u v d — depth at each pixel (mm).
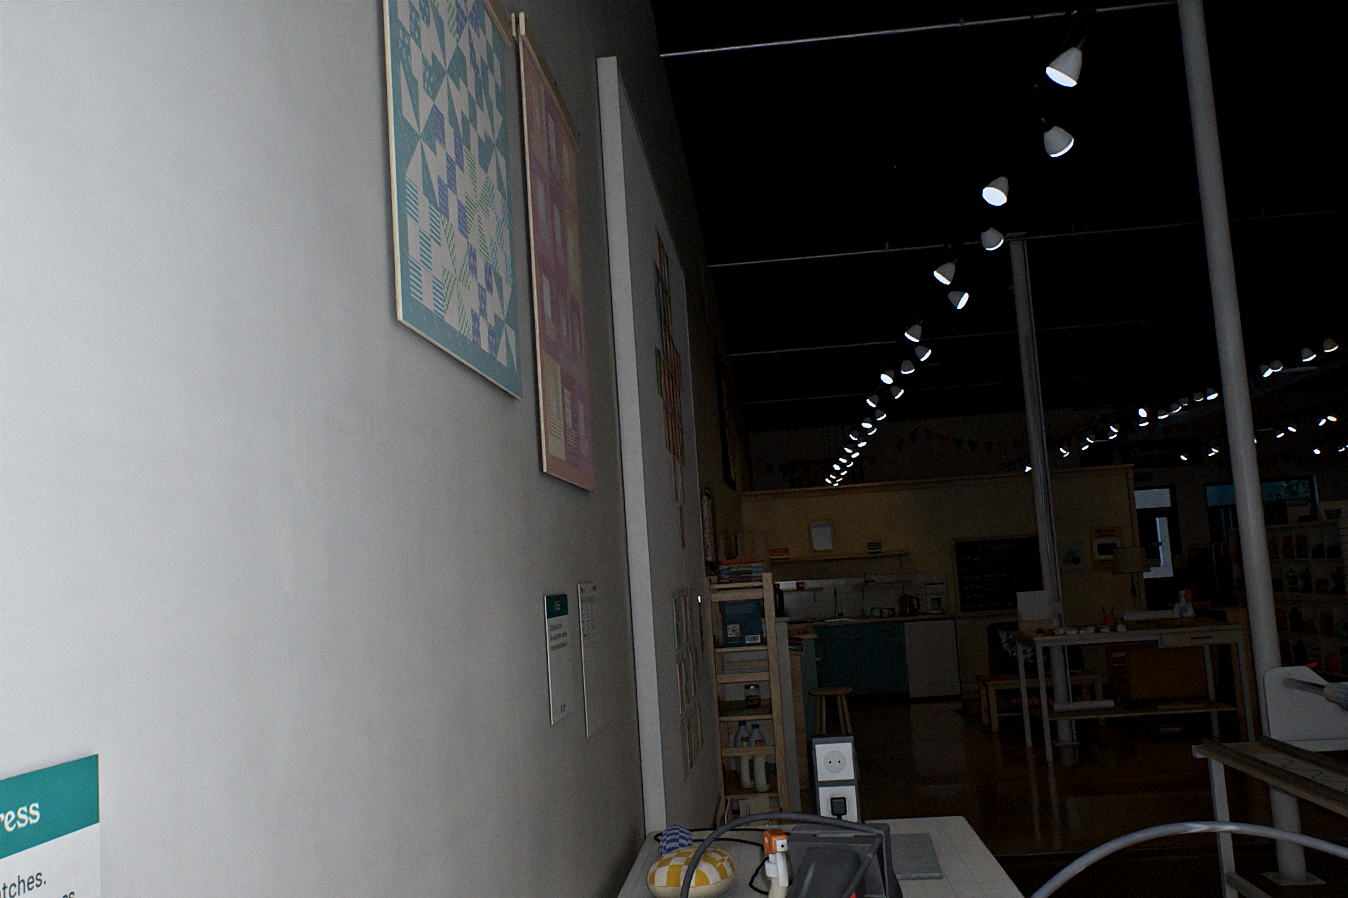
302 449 1033
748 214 9239
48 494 666
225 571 872
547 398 2138
